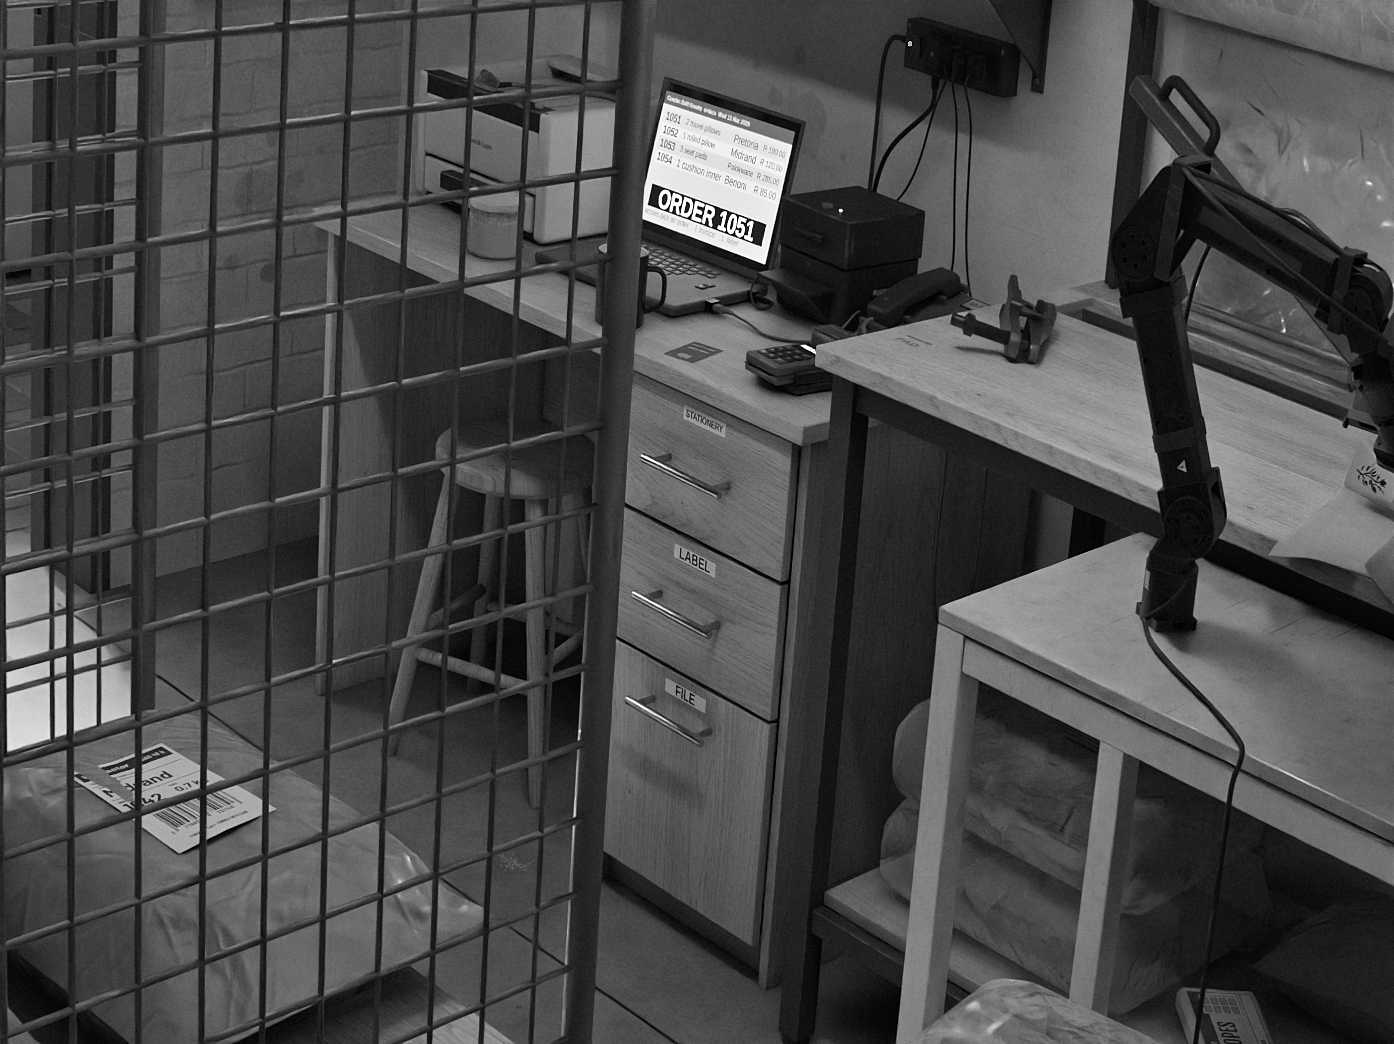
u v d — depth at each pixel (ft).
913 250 13.493
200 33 4.844
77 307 15.869
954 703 9.399
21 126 21.717
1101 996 10.695
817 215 13.273
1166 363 9.178
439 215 14.593
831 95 14.328
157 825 6.434
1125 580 9.803
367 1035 6.400
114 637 5.025
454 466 5.584
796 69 14.495
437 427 15.442
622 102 5.701
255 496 17.040
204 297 16.359
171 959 6.028
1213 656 9.216
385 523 15.316
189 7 15.755
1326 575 9.640
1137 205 9.050
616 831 13.332
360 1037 6.388
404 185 5.306
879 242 13.296
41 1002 6.358
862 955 11.900
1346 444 10.930
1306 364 11.940
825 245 13.255
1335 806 8.267
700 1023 12.428
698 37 15.028
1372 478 10.107
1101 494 10.531
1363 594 9.530
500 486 14.018
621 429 5.895
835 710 11.877
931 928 9.634
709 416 12.405
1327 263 8.855
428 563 14.415
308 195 16.781
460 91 14.504
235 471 16.869
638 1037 12.258
